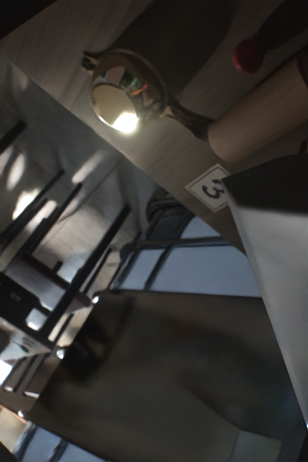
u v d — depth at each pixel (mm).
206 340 920
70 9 332
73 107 422
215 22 287
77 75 385
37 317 2262
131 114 345
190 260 1219
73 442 927
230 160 327
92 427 922
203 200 440
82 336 1191
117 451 839
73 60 373
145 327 1065
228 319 927
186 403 831
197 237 1229
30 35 373
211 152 382
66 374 1109
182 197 453
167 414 837
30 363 2038
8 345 1808
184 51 315
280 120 277
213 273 1120
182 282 1167
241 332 881
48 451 987
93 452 875
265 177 57
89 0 317
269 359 797
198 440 756
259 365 800
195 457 733
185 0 284
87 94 399
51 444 1000
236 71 309
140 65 332
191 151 393
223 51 301
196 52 312
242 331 882
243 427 725
